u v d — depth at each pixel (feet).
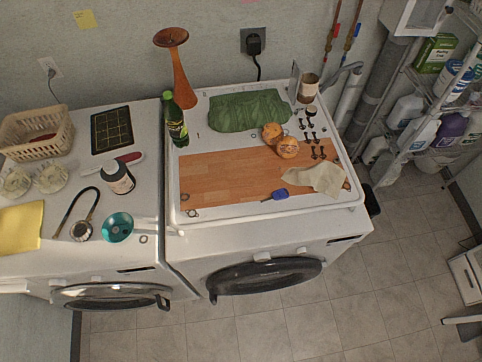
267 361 4.858
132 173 3.241
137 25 3.343
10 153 3.116
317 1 3.400
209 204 2.721
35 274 2.605
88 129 3.635
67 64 3.610
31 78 3.662
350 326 5.136
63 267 2.648
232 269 3.403
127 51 3.631
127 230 2.835
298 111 3.394
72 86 3.936
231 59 4.013
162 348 4.985
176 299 5.040
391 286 5.508
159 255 2.803
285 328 5.158
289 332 5.118
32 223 2.871
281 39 3.837
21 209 2.960
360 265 5.766
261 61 4.117
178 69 3.034
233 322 5.232
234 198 2.752
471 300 4.977
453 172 6.499
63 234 2.838
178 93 3.273
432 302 5.288
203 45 3.750
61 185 3.120
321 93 4.445
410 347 4.865
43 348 3.919
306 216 2.919
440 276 5.563
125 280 3.317
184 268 3.039
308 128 3.243
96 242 2.792
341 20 3.674
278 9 3.442
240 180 2.864
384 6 3.447
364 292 5.468
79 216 2.950
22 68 3.491
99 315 5.286
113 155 3.389
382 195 6.652
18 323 3.507
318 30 3.778
